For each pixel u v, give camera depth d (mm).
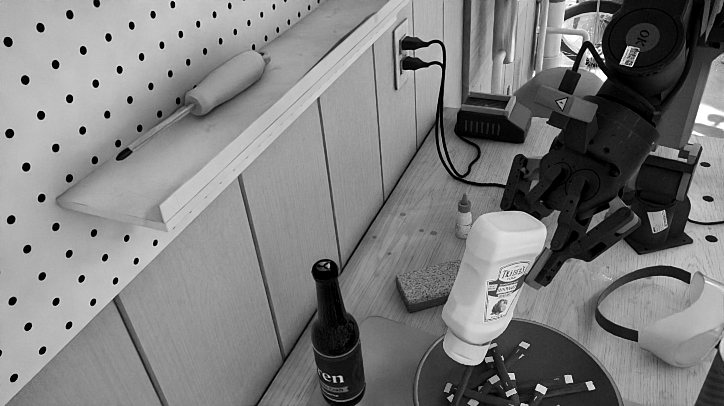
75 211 430
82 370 493
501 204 569
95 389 511
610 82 517
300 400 786
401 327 873
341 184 936
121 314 531
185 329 617
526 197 547
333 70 564
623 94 503
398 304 914
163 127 454
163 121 496
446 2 1310
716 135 2899
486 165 1214
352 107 924
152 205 394
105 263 466
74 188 420
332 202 918
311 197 843
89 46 417
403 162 1217
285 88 531
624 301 882
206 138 465
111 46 435
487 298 507
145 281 547
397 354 833
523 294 910
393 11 685
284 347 844
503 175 1179
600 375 700
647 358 796
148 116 482
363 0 724
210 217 624
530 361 761
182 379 627
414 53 1164
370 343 853
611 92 511
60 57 396
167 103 500
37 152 392
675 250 963
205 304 643
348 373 725
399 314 897
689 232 996
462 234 1022
